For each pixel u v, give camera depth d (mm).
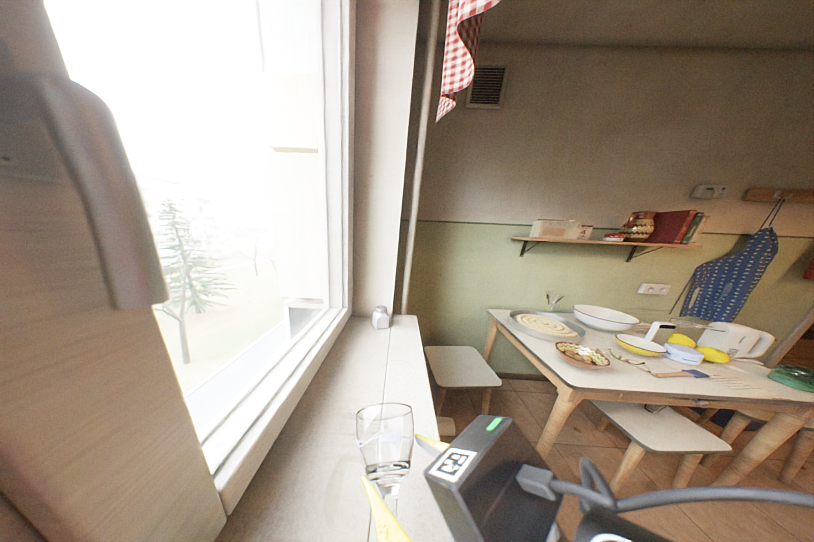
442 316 1301
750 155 953
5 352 73
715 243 1086
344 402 367
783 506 787
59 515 90
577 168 1000
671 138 945
